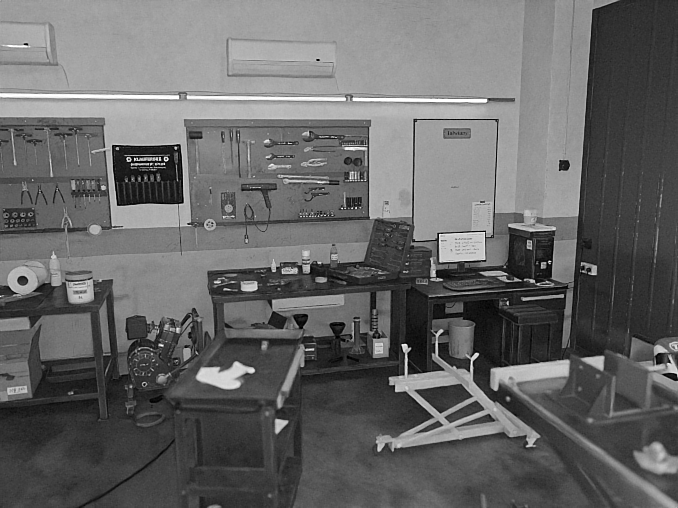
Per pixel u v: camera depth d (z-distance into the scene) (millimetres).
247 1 4582
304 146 4879
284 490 2919
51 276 4409
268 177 4847
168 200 4681
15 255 4485
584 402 2346
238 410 2142
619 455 1951
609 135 4747
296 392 3075
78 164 4451
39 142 4368
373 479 3273
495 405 3598
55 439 3769
